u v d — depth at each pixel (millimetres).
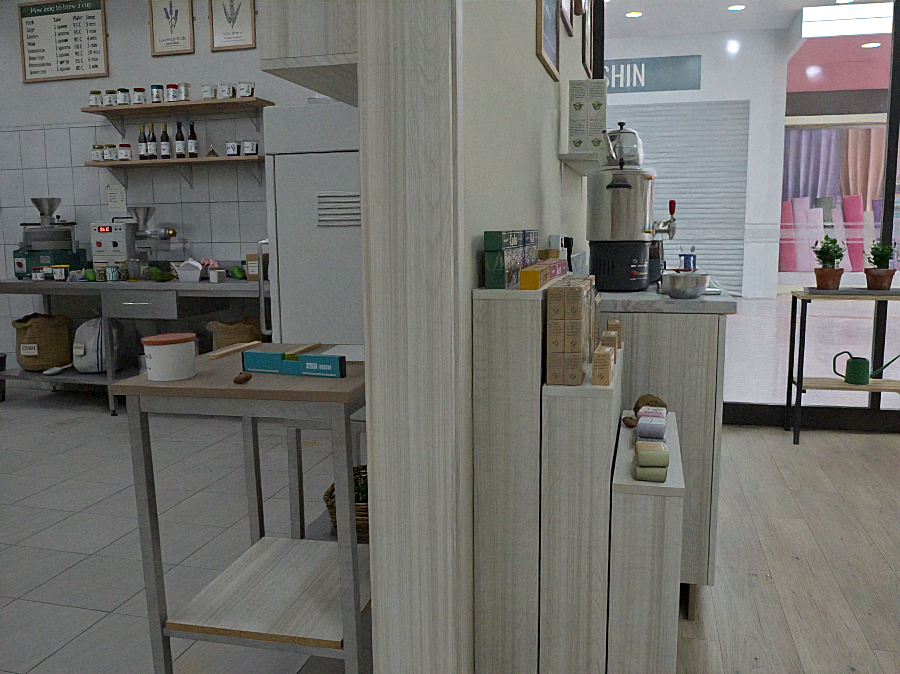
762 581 2399
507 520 1520
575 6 3123
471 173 1446
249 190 4811
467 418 1469
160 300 4401
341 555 1512
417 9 1253
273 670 1945
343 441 1472
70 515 3014
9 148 5212
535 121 2215
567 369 1460
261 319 2239
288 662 1981
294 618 1651
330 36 1368
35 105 5112
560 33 2748
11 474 3531
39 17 5001
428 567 1391
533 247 1831
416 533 1388
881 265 3767
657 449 1470
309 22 1374
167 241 4768
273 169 2140
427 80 1266
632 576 1473
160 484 3378
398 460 1376
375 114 1296
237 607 1704
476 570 1552
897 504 3034
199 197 4905
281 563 1920
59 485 3371
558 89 2730
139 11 4825
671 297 2115
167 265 5010
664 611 1467
